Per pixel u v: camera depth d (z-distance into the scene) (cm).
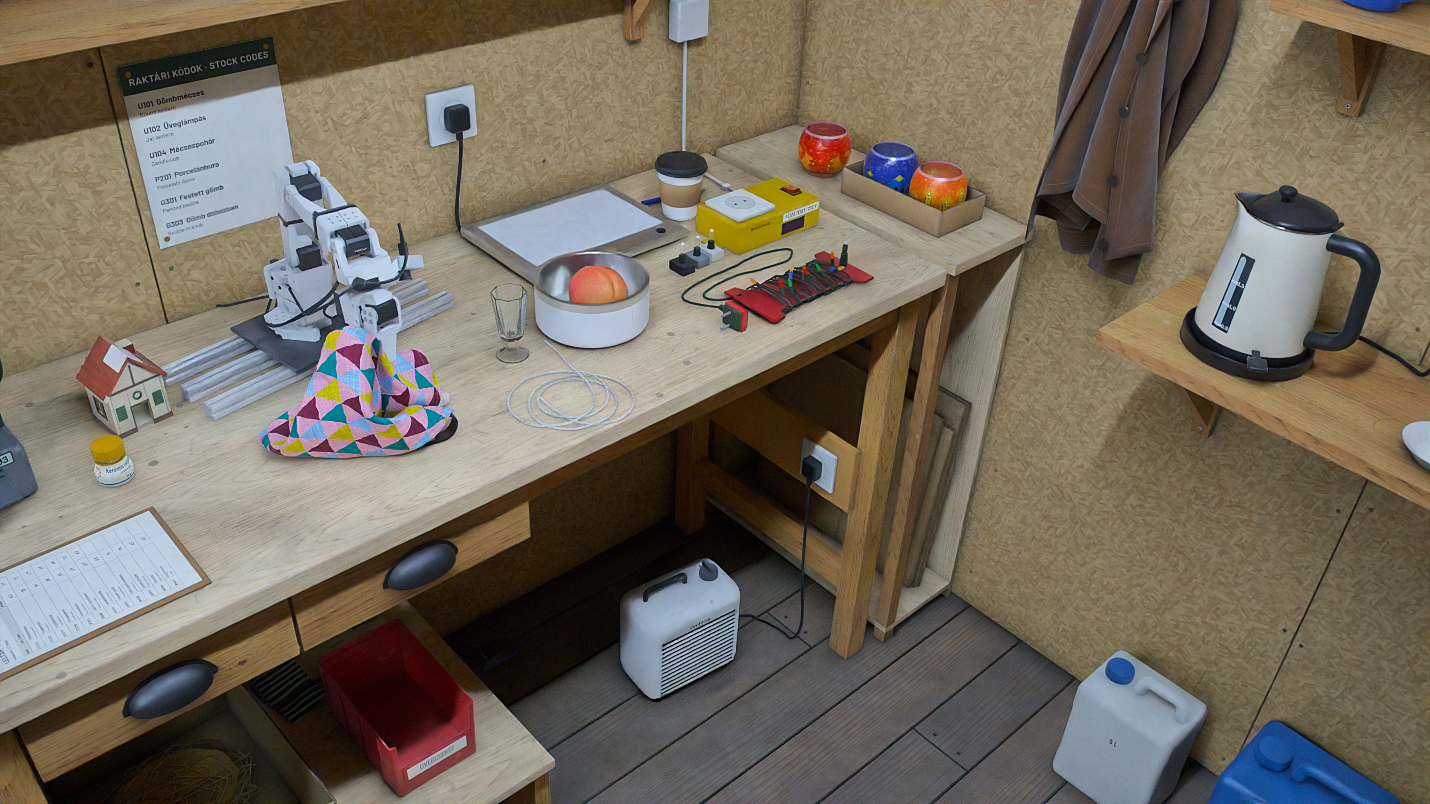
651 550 263.6
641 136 212.1
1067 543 225.2
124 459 135.8
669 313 174.3
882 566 253.4
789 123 238.1
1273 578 193.3
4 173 142.0
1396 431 148.7
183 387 149.6
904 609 245.4
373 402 138.0
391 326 140.3
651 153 215.7
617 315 162.1
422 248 187.6
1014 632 245.3
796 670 236.1
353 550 129.8
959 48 202.7
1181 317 170.5
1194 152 177.1
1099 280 198.4
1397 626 179.4
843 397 249.7
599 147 206.5
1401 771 187.6
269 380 151.7
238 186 163.7
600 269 165.2
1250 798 181.8
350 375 134.2
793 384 259.9
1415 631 177.4
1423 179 153.7
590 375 158.9
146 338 162.3
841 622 235.3
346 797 179.7
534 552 244.9
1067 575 228.2
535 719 222.8
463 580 233.8
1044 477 223.7
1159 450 201.5
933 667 238.4
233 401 148.3
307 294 154.1
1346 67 148.8
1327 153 162.1
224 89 156.1
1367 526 177.4
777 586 255.9
